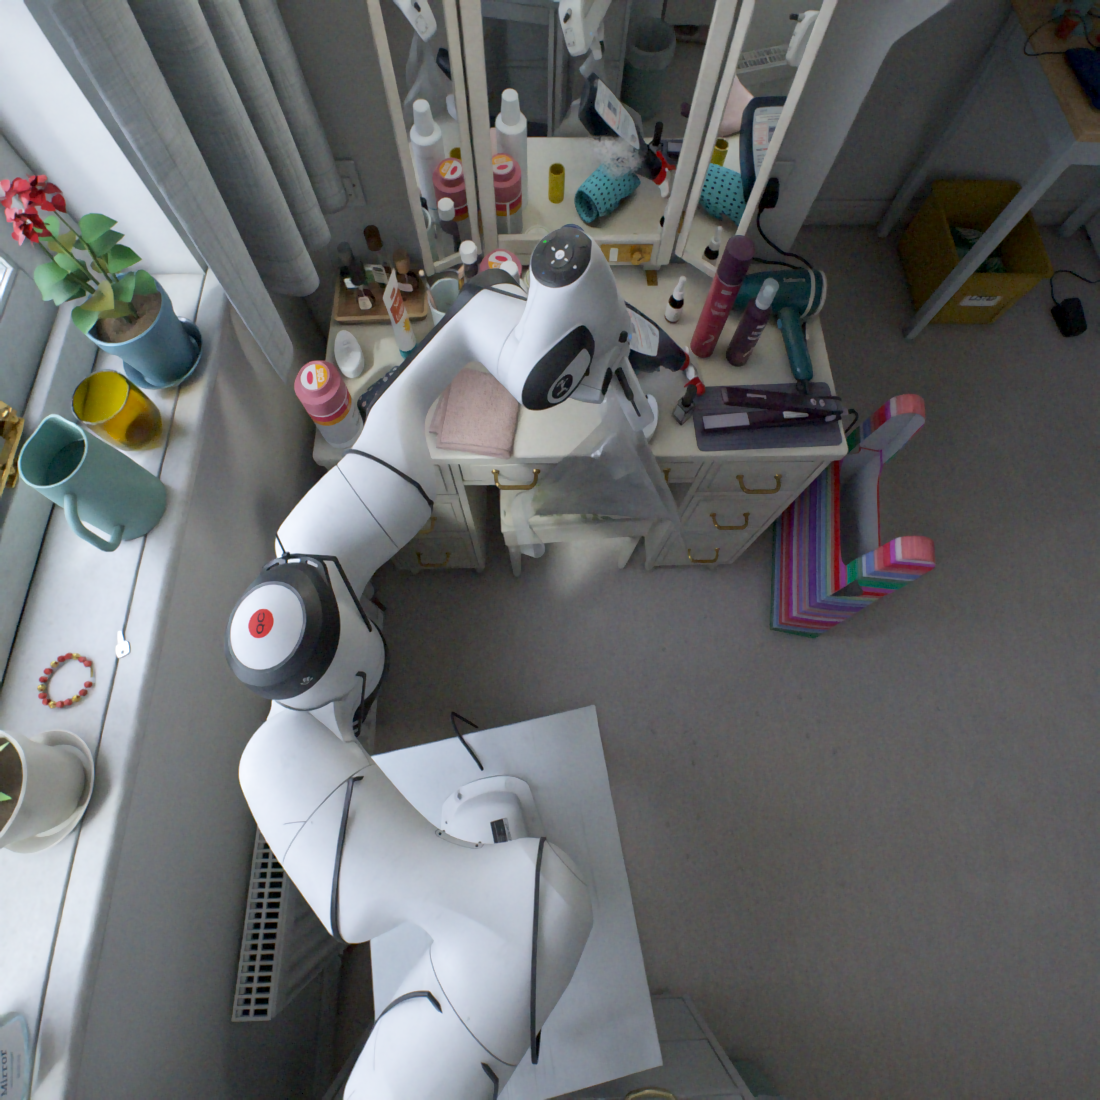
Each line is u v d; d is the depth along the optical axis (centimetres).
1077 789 156.3
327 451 101.6
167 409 79.3
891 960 142.3
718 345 110.6
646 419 77.0
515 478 112.1
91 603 70.0
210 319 84.4
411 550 147.5
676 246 115.8
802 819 152.8
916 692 164.4
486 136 88.2
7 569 67.6
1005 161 202.2
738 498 122.9
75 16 44.3
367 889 43.4
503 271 66.0
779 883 147.6
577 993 73.2
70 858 60.9
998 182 199.2
